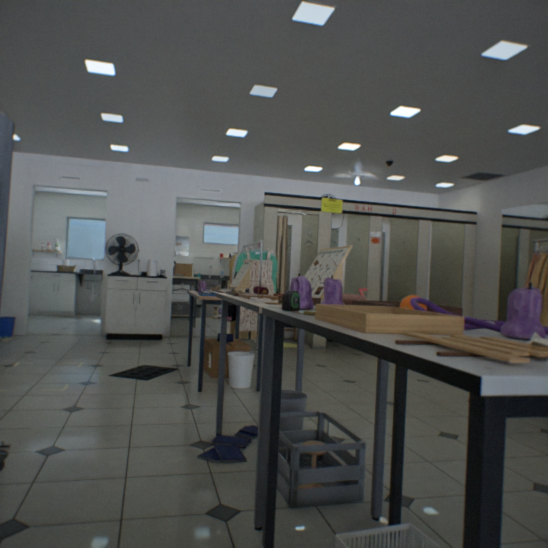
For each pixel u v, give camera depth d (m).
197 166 7.162
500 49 3.200
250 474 2.383
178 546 1.727
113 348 6.003
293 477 2.049
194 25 3.093
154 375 4.511
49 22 3.141
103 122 5.232
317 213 7.109
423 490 2.294
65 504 1.995
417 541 1.687
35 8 2.978
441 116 4.537
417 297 1.389
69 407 3.384
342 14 2.880
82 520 1.875
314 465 2.194
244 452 2.675
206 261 11.096
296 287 1.694
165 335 7.313
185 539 1.775
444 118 4.587
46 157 6.884
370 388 4.434
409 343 0.886
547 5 2.683
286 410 2.758
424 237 7.195
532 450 2.944
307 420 3.336
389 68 3.576
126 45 3.413
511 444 3.038
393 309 1.396
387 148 5.709
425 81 3.773
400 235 7.855
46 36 3.335
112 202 7.109
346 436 3.033
